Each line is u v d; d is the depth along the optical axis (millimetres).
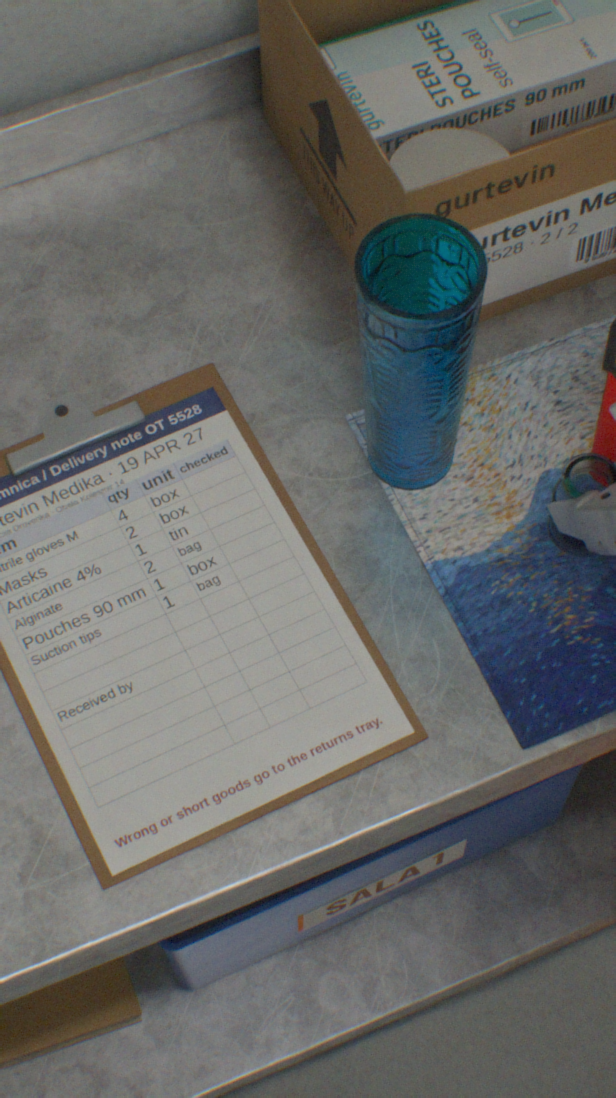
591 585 1233
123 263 1380
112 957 1148
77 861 1145
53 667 1208
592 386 1313
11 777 1174
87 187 1418
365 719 1185
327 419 1306
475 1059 1975
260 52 1413
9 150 1388
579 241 1313
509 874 1828
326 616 1223
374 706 1189
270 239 1388
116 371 1330
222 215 1401
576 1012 1998
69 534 1258
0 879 1140
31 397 1321
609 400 1196
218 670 1204
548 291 1349
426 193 1196
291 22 1287
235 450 1289
